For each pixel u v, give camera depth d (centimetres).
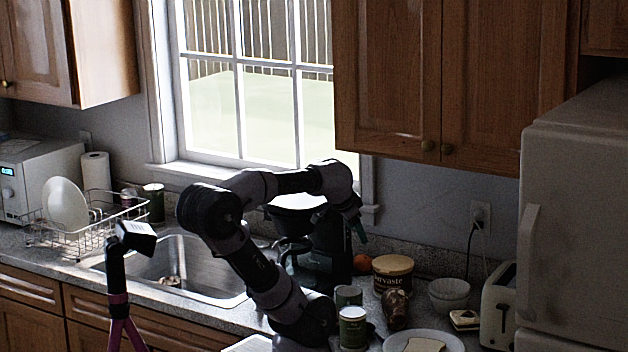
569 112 206.9
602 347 199.8
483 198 294.8
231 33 345.2
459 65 250.8
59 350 341.5
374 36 263.4
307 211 281.4
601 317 197.5
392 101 265.8
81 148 382.6
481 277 300.6
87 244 347.7
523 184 199.4
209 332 293.3
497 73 245.3
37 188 366.6
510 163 250.0
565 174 193.4
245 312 289.4
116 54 355.1
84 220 336.7
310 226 286.8
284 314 214.2
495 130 250.0
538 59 238.6
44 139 388.6
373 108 270.1
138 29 357.3
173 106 370.2
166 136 369.3
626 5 222.4
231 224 194.1
